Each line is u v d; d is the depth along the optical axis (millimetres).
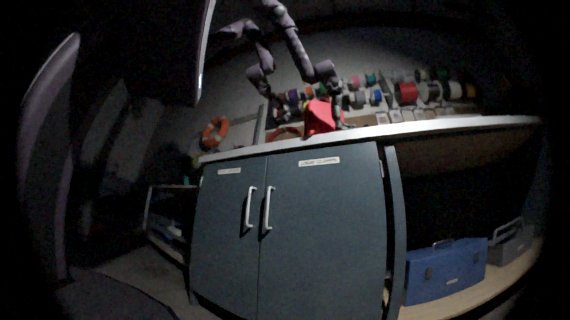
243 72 2606
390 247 828
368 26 1818
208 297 494
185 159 2114
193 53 288
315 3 1961
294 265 439
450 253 337
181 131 2799
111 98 2559
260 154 687
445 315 158
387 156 469
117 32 151
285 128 1509
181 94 416
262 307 407
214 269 543
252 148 689
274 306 396
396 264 329
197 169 1836
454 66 967
